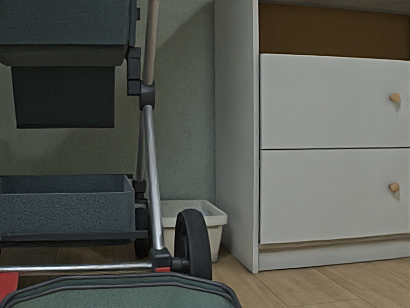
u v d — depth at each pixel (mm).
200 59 1870
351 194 1439
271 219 1394
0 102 1737
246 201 1467
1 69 1733
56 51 1218
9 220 1061
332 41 1929
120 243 1110
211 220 1487
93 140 1806
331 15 1925
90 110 1591
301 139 1403
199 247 967
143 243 1524
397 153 1465
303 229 1414
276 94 1384
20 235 1053
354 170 1438
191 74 1866
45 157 1775
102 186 1526
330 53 1929
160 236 1085
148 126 1251
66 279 880
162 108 1850
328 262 1472
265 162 1385
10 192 1471
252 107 1400
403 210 1476
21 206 1066
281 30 1887
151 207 1128
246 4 1438
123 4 1188
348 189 1437
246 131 1461
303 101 1400
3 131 1743
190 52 1862
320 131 1413
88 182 1517
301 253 1454
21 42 1179
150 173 1175
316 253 1464
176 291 911
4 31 1160
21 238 1053
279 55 1382
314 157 1412
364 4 1867
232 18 1595
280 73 1385
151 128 1249
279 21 1885
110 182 1530
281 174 1395
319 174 1417
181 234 1129
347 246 1483
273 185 1392
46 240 1064
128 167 1833
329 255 1472
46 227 1078
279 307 1129
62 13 1170
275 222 1397
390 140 1459
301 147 1404
